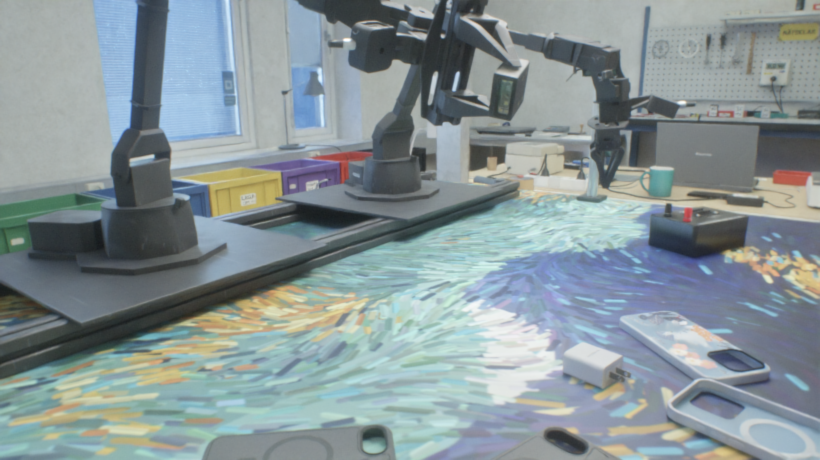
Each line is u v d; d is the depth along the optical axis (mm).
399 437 484
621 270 904
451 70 617
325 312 753
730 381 554
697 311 739
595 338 666
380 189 1261
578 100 4493
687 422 486
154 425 504
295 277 891
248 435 469
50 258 840
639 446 466
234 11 3252
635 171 2488
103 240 846
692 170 2077
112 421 510
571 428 493
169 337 682
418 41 614
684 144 2051
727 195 1918
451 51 604
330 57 3898
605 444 470
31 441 481
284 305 778
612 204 1390
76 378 587
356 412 522
